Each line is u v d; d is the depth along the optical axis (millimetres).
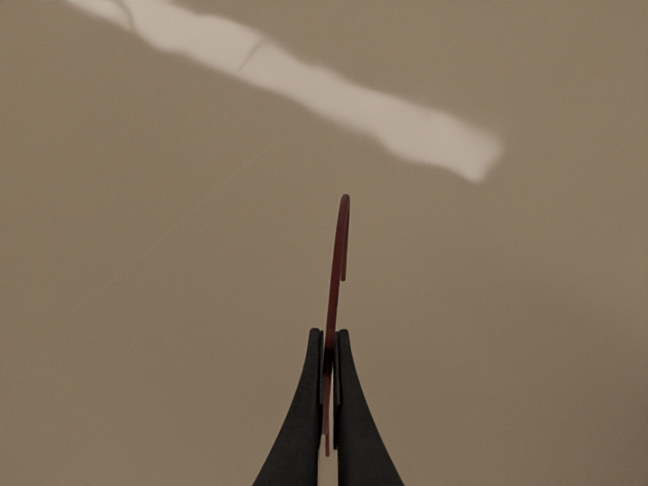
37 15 572
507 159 484
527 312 423
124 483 376
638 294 428
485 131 497
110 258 450
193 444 386
